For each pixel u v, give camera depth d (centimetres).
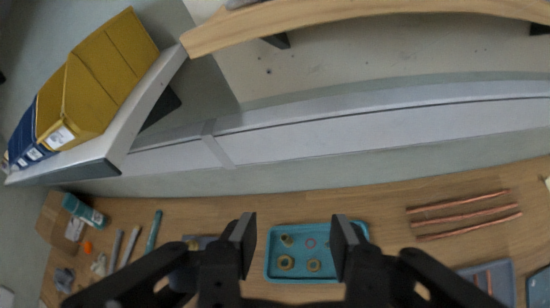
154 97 21.9
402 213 44.4
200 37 14.3
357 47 23.7
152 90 21.6
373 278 5.7
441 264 6.4
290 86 29.4
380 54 23.8
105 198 82.7
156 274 6.5
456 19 17.6
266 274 44.2
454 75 26.3
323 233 47.8
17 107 39.7
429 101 27.0
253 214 12.3
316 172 50.3
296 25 13.2
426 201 43.7
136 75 22.9
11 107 39.7
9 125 48.3
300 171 50.5
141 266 6.6
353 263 7.4
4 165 45.5
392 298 7.5
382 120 30.8
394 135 32.9
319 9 12.1
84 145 19.3
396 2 10.7
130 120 18.7
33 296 55.2
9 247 51.4
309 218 51.5
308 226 48.1
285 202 56.0
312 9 12.2
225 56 26.5
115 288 5.2
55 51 26.9
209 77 32.7
